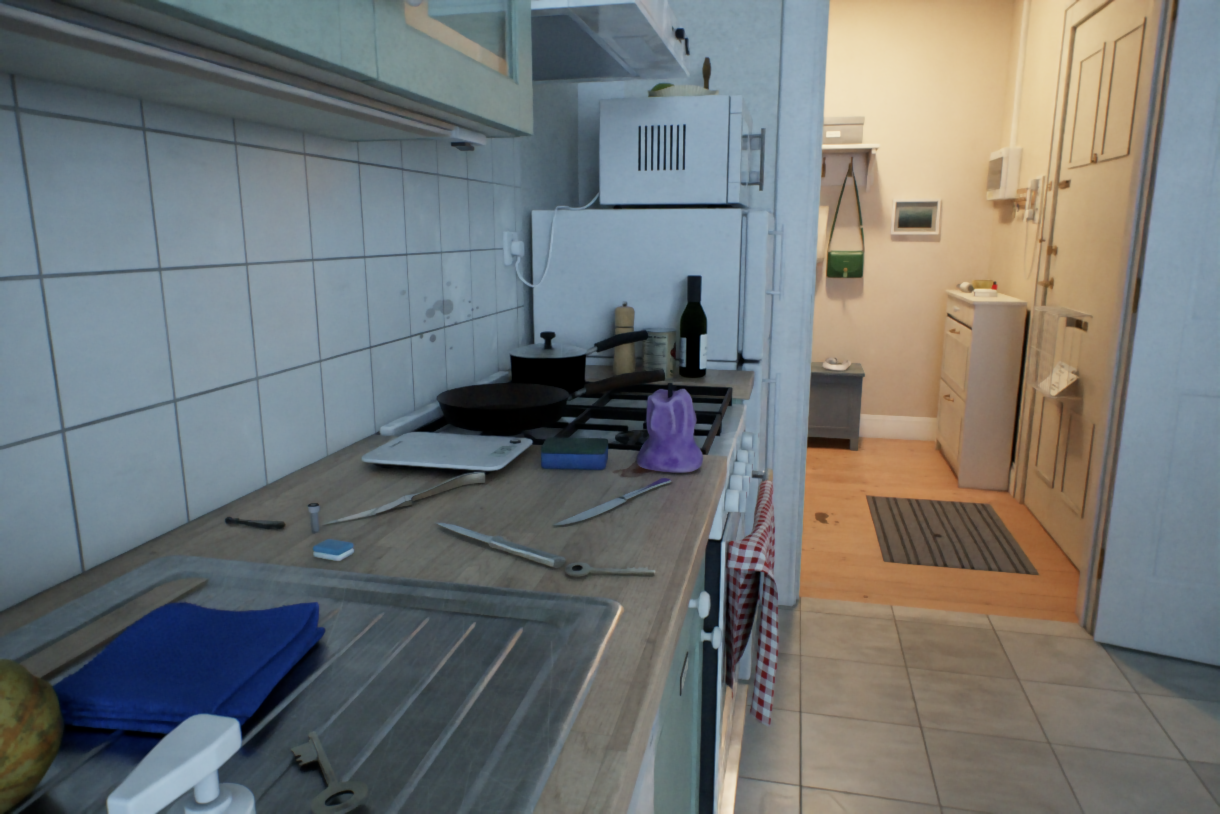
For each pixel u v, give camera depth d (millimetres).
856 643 2502
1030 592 2853
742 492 1333
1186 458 2304
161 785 270
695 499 1057
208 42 610
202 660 628
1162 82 2220
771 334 2572
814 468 4345
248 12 588
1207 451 2276
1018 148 4060
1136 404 2331
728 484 1396
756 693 1358
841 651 2454
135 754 549
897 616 2676
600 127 2050
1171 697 2210
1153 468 2340
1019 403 3902
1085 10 3180
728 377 1938
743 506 1337
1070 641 2512
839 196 4766
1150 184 2275
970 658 2413
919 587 2894
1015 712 2142
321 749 541
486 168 1839
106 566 848
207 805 299
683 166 2023
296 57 671
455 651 683
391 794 510
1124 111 2791
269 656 629
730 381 1886
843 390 4636
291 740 564
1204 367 2240
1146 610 2416
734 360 2049
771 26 2412
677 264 2031
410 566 847
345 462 1229
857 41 4579
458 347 1731
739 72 2458
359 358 1339
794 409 2615
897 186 4685
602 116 2043
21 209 746
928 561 3113
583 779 518
